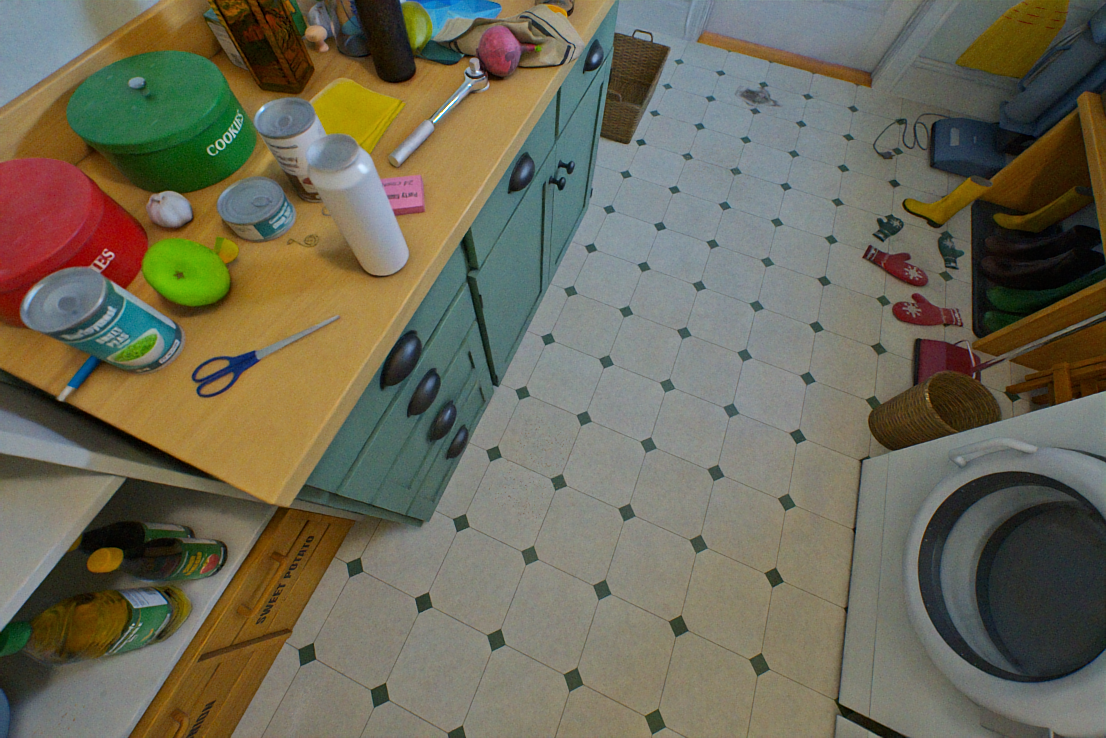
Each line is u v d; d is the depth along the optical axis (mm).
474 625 1183
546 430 1421
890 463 1255
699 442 1414
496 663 1148
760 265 1727
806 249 1766
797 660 1164
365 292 561
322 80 742
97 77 598
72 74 606
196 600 783
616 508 1321
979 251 1774
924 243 1793
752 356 1552
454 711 1103
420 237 601
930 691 894
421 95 731
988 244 1745
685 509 1324
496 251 881
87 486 522
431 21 759
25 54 571
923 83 2118
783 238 1789
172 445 472
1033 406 1493
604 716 1105
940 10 1888
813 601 1225
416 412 762
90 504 515
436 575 1233
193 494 860
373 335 535
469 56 779
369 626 1177
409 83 744
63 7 588
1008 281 1683
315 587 1207
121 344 456
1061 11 1670
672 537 1289
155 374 507
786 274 1711
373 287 565
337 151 434
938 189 1927
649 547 1276
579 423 1433
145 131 555
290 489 470
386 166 658
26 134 585
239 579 851
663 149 2000
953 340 1598
